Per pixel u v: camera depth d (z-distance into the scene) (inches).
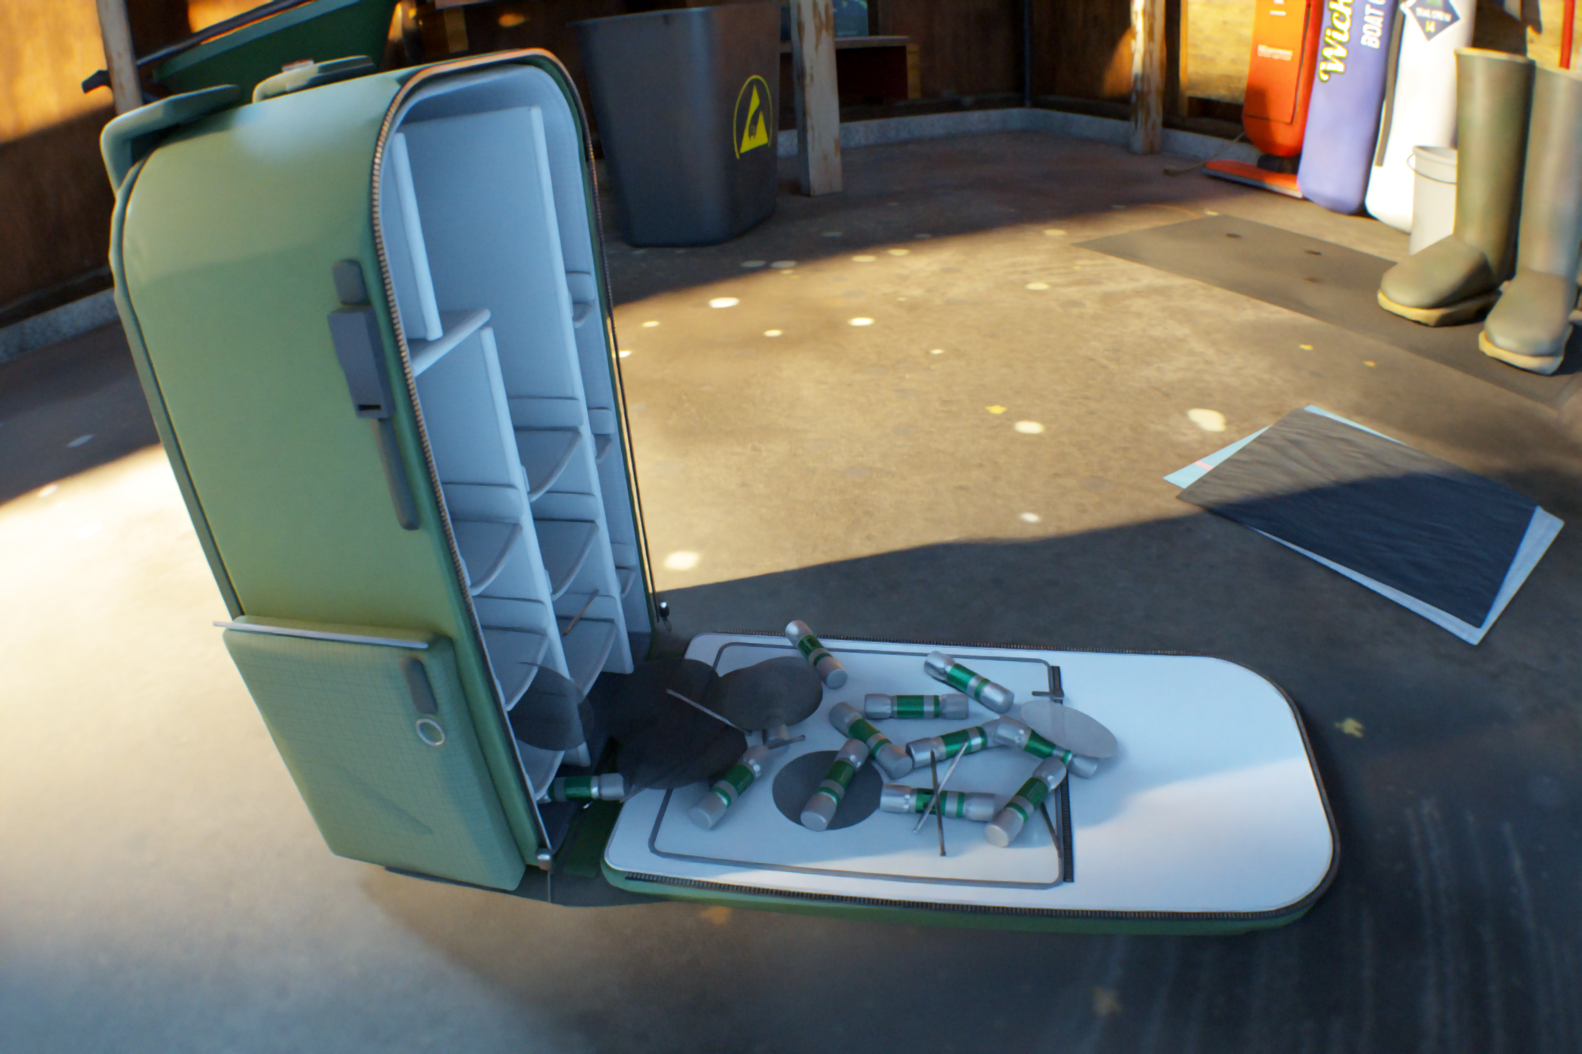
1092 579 23.98
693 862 16.50
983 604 23.45
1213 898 14.58
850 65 89.11
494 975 15.19
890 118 92.95
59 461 38.05
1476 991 12.34
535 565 16.14
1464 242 39.88
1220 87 77.99
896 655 21.01
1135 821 16.31
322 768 15.14
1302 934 14.21
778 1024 14.14
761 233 58.85
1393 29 50.69
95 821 18.37
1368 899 14.52
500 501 15.42
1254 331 39.48
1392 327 39.45
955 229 57.14
